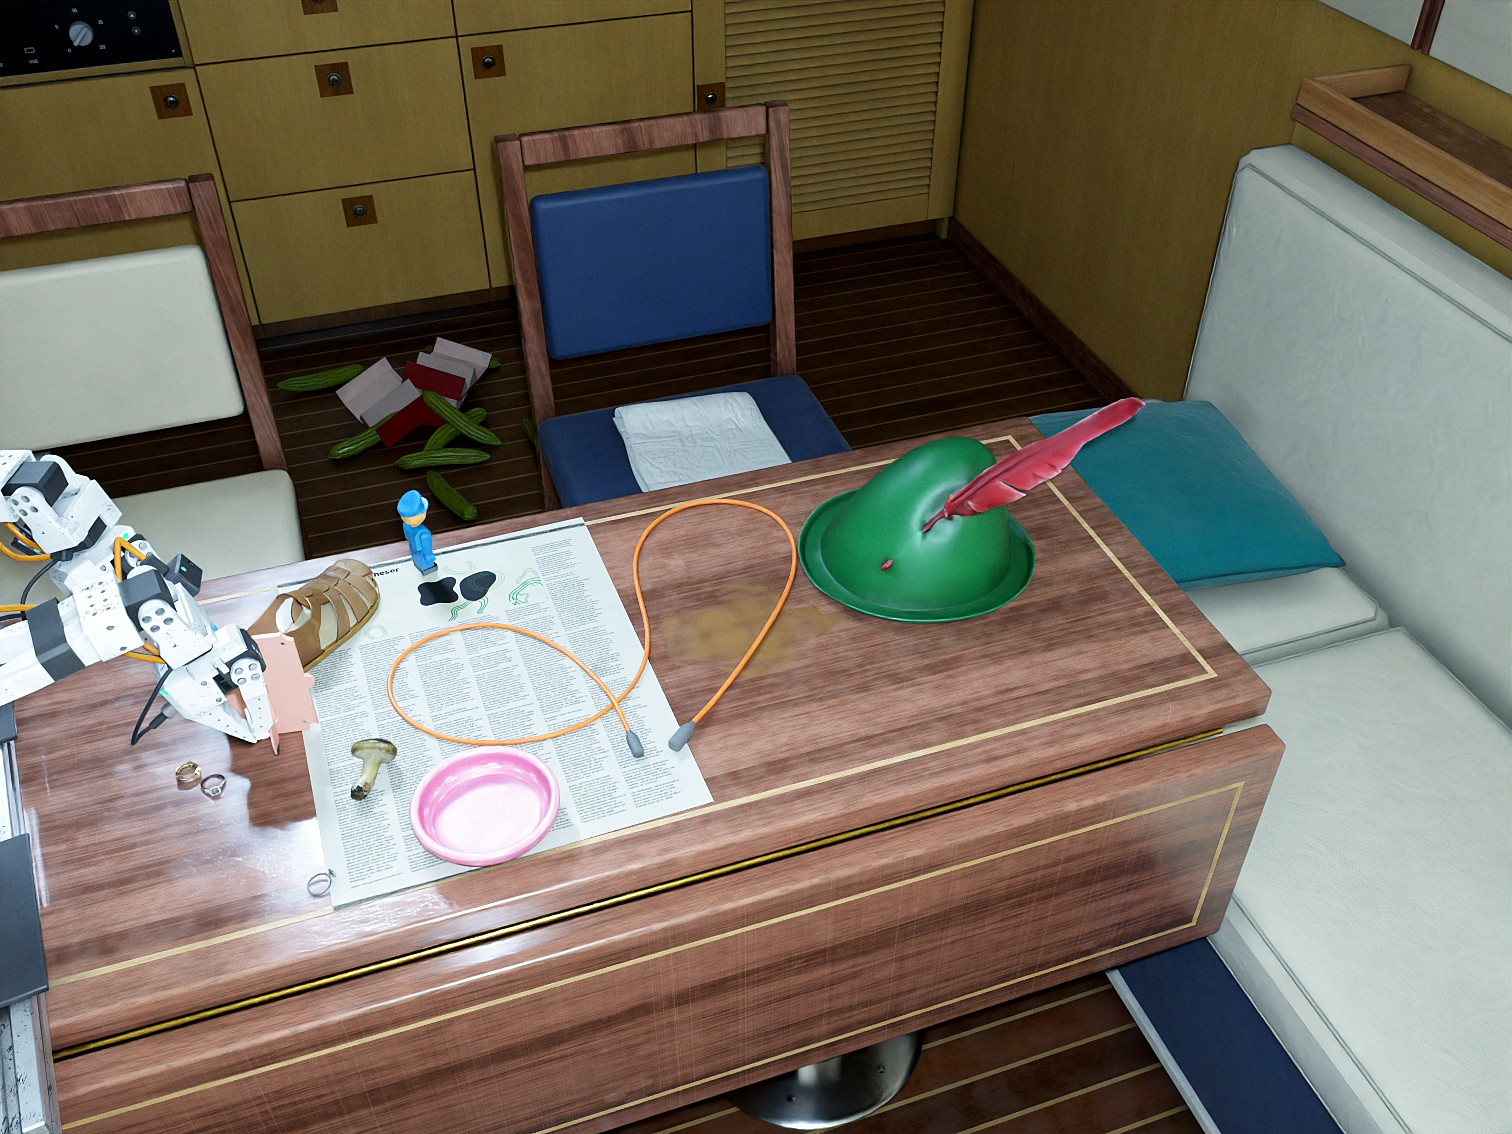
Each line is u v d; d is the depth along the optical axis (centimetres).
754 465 202.6
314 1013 106.3
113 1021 103.1
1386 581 187.2
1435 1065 132.8
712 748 123.0
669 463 202.4
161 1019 104.7
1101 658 132.3
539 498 274.4
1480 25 187.8
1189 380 222.5
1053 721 125.8
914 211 353.3
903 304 336.3
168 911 109.0
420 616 136.3
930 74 332.1
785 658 132.0
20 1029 96.4
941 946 129.7
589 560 143.2
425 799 115.5
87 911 109.0
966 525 134.8
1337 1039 135.8
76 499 104.7
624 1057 123.0
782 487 153.4
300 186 296.7
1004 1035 183.0
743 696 128.0
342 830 115.5
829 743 123.5
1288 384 197.9
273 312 312.0
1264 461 207.2
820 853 118.6
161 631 93.2
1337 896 147.8
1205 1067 165.4
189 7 268.2
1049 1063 179.9
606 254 205.0
